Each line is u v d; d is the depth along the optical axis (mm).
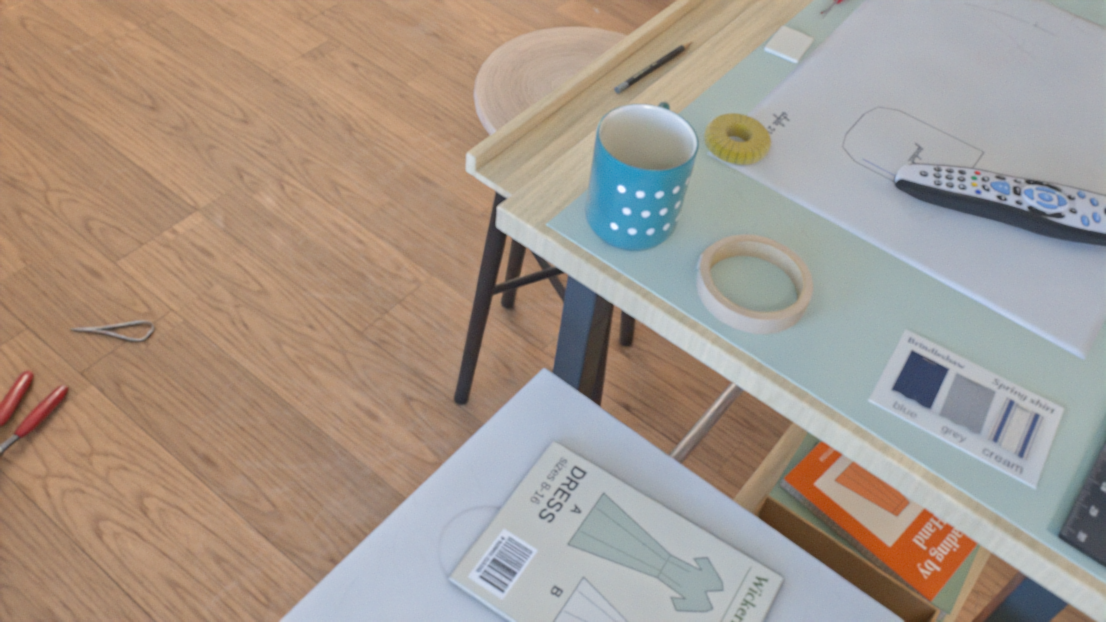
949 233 924
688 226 898
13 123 2183
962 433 779
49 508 1625
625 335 1921
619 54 1073
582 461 864
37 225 2004
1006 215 922
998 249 917
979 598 1679
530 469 861
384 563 794
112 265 1957
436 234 2092
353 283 1986
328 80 2376
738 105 1016
